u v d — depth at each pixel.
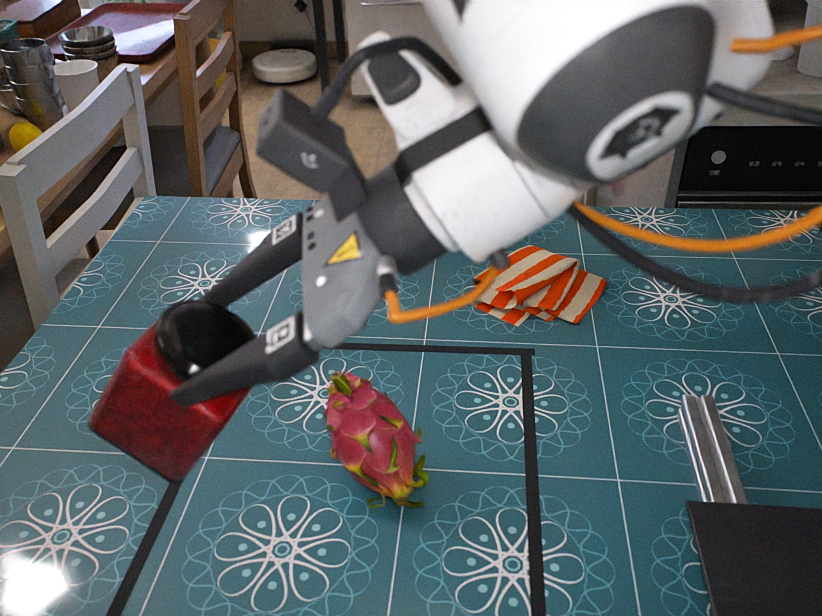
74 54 1.537
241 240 1.071
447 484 0.707
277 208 1.145
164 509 0.691
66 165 1.092
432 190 0.378
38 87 1.315
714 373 0.822
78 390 0.824
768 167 1.193
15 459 0.746
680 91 0.281
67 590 0.627
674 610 0.600
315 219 0.459
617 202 1.621
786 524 0.619
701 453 0.690
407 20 3.145
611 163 0.318
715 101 0.361
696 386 0.807
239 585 0.626
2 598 0.623
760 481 0.702
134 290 0.977
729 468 0.675
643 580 0.622
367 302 0.398
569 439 0.749
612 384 0.812
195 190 1.748
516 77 0.281
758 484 0.699
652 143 0.319
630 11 0.261
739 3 0.329
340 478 0.715
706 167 1.198
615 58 0.266
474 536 0.659
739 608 0.561
